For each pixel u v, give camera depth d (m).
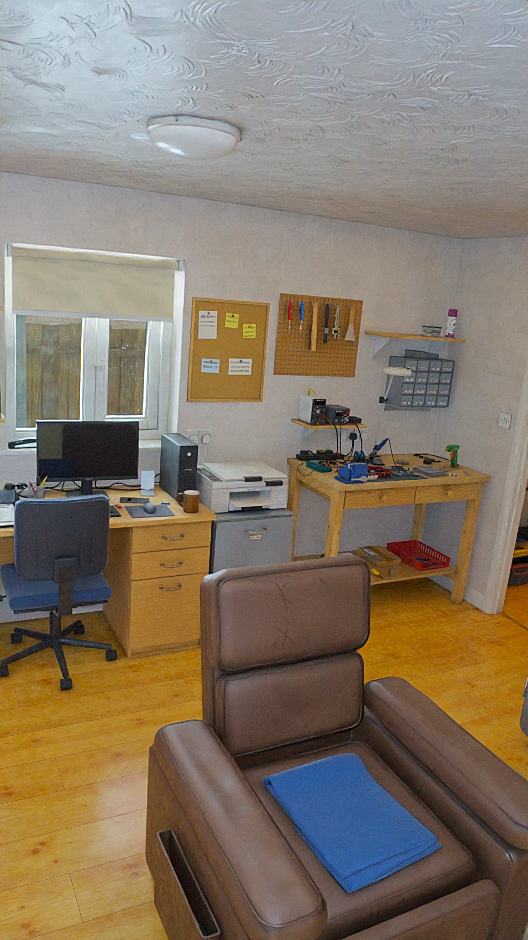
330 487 3.661
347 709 2.054
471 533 4.117
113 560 3.464
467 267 4.174
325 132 1.886
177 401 3.662
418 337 3.970
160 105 1.739
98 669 3.186
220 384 3.719
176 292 3.607
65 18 1.193
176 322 3.626
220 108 1.724
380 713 2.055
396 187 2.643
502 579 4.074
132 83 1.564
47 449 3.201
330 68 1.360
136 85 1.577
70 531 2.828
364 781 1.864
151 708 2.920
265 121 1.812
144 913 1.925
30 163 2.720
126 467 3.372
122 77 1.517
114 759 2.576
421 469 3.927
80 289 3.319
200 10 1.120
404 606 4.147
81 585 3.060
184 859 1.642
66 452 3.239
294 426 4.013
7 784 2.389
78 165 2.701
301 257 3.741
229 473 3.482
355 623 2.029
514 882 1.633
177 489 3.377
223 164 2.474
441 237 4.118
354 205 3.207
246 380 3.782
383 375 4.199
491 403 4.050
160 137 1.884
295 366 3.883
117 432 3.319
